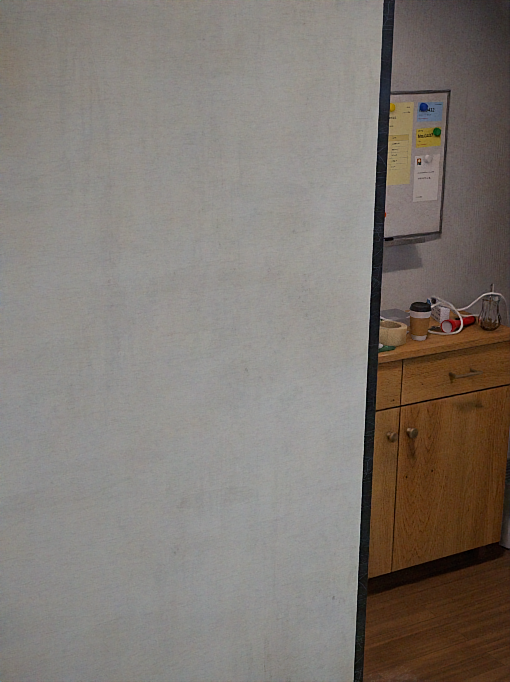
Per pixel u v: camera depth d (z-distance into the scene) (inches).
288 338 60.87
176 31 53.17
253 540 63.22
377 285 62.90
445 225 149.96
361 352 63.61
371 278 62.61
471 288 155.09
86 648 59.53
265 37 55.56
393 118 140.77
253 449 61.61
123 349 56.09
